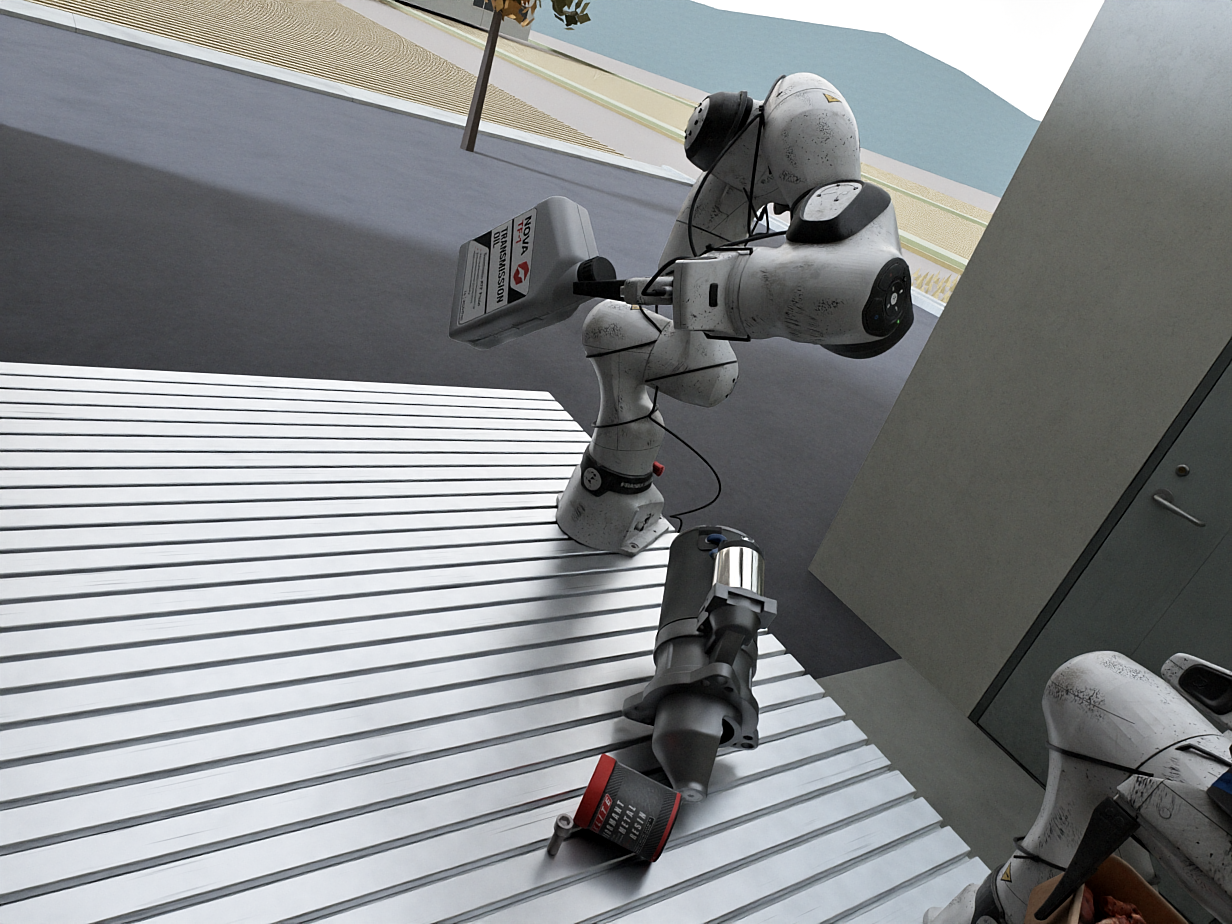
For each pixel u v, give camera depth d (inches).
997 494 109.87
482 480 56.99
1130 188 96.73
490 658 41.53
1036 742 105.66
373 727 35.53
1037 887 22.85
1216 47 89.78
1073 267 101.97
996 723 110.00
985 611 111.21
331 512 48.04
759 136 38.90
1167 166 93.61
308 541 45.08
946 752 105.01
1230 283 88.70
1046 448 104.62
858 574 128.13
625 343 48.72
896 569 122.55
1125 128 97.19
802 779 40.94
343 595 42.28
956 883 38.14
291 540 44.71
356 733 35.03
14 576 36.88
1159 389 94.22
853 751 43.99
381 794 32.79
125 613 36.74
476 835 32.52
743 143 42.10
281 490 48.39
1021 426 107.24
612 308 49.54
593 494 52.56
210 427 51.84
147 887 27.05
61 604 36.07
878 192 29.73
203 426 51.70
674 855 34.62
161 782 30.36
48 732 30.69
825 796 40.41
